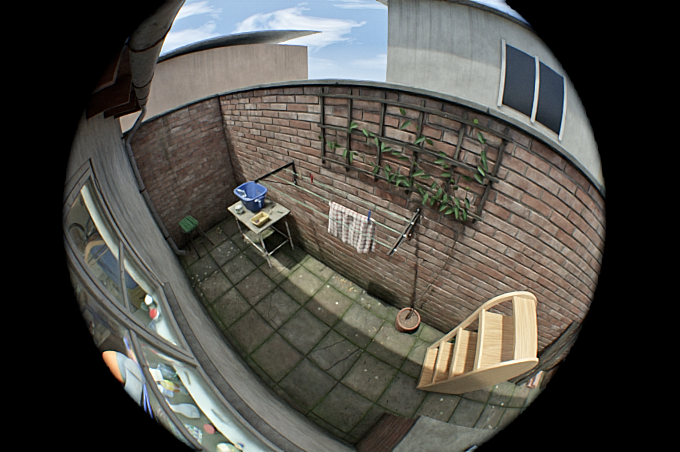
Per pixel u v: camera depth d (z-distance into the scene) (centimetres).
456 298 133.8
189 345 64.3
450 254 116.8
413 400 112.9
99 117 38.3
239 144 231.9
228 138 247.3
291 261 246.0
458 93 191.3
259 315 185.8
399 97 93.5
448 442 34.4
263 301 199.7
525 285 86.0
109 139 63.2
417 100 87.6
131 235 70.4
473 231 102.2
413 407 106.9
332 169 153.7
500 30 91.5
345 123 124.5
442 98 76.7
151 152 165.7
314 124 140.9
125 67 23.4
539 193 63.0
